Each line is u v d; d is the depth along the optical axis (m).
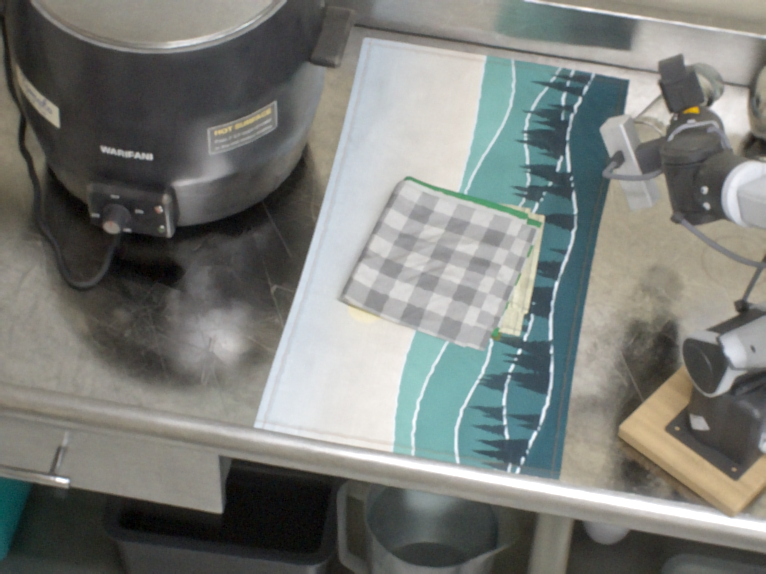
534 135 2.361
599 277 2.234
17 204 2.277
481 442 2.095
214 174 2.158
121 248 2.242
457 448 2.090
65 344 2.159
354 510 2.800
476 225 2.251
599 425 2.113
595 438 2.103
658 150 2.042
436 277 2.205
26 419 2.133
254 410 2.113
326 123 2.365
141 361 2.148
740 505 2.039
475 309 2.183
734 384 1.999
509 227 2.248
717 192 1.871
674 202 1.946
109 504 2.648
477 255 2.226
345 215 2.278
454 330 2.176
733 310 2.211
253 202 2.252
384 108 2.381
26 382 2.128
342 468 2.089
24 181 2.298
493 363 2.157
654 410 2.106
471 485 2.074
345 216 2.277
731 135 2.370
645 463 2.086
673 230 2.279
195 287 2.211
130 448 2.189
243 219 2.272
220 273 2.224
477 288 2.197
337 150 2.338
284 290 2.212
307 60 2.150
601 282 2.230
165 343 2.163
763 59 2.383
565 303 2.209
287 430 2.098
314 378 2.139
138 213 2.173
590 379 2.149
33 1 2.081
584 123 2.374
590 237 2.268
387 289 2.195
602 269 2.241
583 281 2.229
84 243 2.245
